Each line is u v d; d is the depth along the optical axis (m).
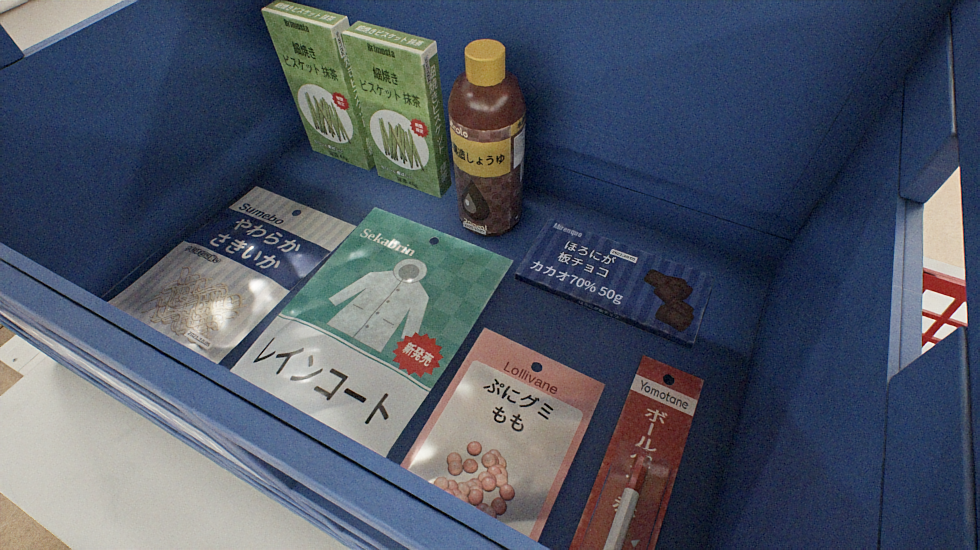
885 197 0.258
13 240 0.363
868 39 0.302
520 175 0.445
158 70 0.411
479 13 0.410
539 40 0.402
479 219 0.467
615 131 0.430
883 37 0.298
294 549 0.341
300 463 0.110
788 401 0.280
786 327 0.341
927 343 0.429
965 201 0.181
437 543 0.100
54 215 0.381
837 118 0.342
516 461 0.346
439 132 0.468
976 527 0.122
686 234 0.475
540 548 0.099
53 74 0.349
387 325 0.409
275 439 0.113
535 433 0.363
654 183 0.450
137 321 0.132
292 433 0.114
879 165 0.285
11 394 0.412
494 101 0.376
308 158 0.562
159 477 0.371
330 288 0.433
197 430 0.145
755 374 0.372
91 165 0.392
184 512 0.356
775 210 0.413
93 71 0.370
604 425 0.374
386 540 0.161
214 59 0.451
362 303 0.421
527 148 0.490
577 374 0.396
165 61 0.414
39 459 0.380
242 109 0.496
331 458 0.110
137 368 0.124
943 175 0.226
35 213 0.369
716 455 0.359
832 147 0.357
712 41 0.344
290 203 0.517
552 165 0.491
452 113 0.394
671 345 0.413
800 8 0.307
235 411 0.117
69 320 0.133
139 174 0.428
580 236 0.473
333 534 0.292
